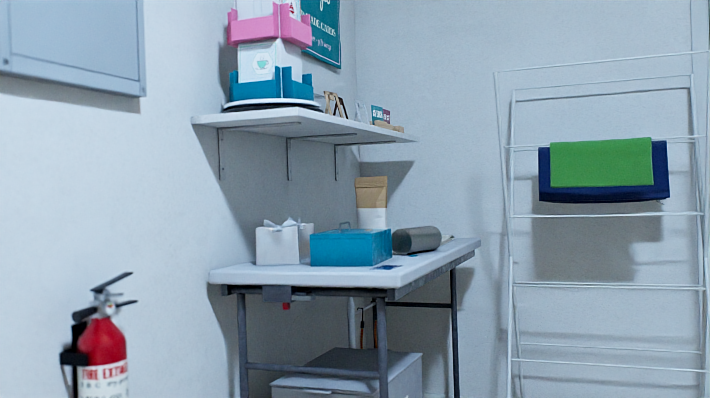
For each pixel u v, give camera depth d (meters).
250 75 1.640
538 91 2.465
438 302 2.622
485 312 2.555
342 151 2.559
